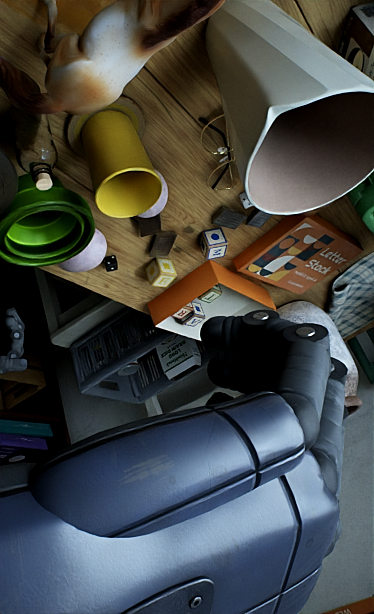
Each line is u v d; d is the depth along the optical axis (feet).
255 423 0.393
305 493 0.415
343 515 4.859
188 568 0.367
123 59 1.301
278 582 0.428
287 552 0.412
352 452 4.966
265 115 1.326
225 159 2.300
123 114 1.891
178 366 5.092
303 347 0.498
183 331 3.285
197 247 2.797
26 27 1.567
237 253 2.966
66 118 1.876
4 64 1.481
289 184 1.693
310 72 1.342
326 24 1.878
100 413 6.736
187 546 0.369
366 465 4.869
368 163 1.600
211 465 0.372
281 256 2.985
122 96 1.852
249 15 1.586
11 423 6.290
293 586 0.449
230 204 2.575
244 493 0.394
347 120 1.625
